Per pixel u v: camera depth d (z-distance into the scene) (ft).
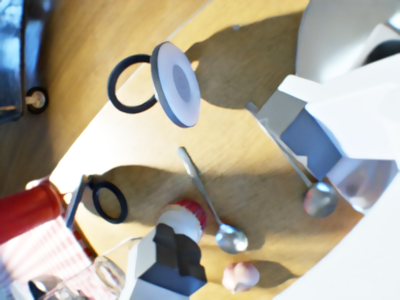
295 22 0.792
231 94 0.966
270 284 1.037
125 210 1.308
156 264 0.180
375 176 0.210
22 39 4.038
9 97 4.458
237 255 1.087
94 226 1.512
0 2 4.105
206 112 1.027
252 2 0.845
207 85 1.002
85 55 4.390
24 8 3.911
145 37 3.736
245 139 0.976
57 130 5.178
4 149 7.035
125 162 1.271
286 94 0.169
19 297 2.826
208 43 0.963
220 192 1.067
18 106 4.253
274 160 0.938
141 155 1.215
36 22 5.076
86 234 1.580
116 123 1.250
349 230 0.832
